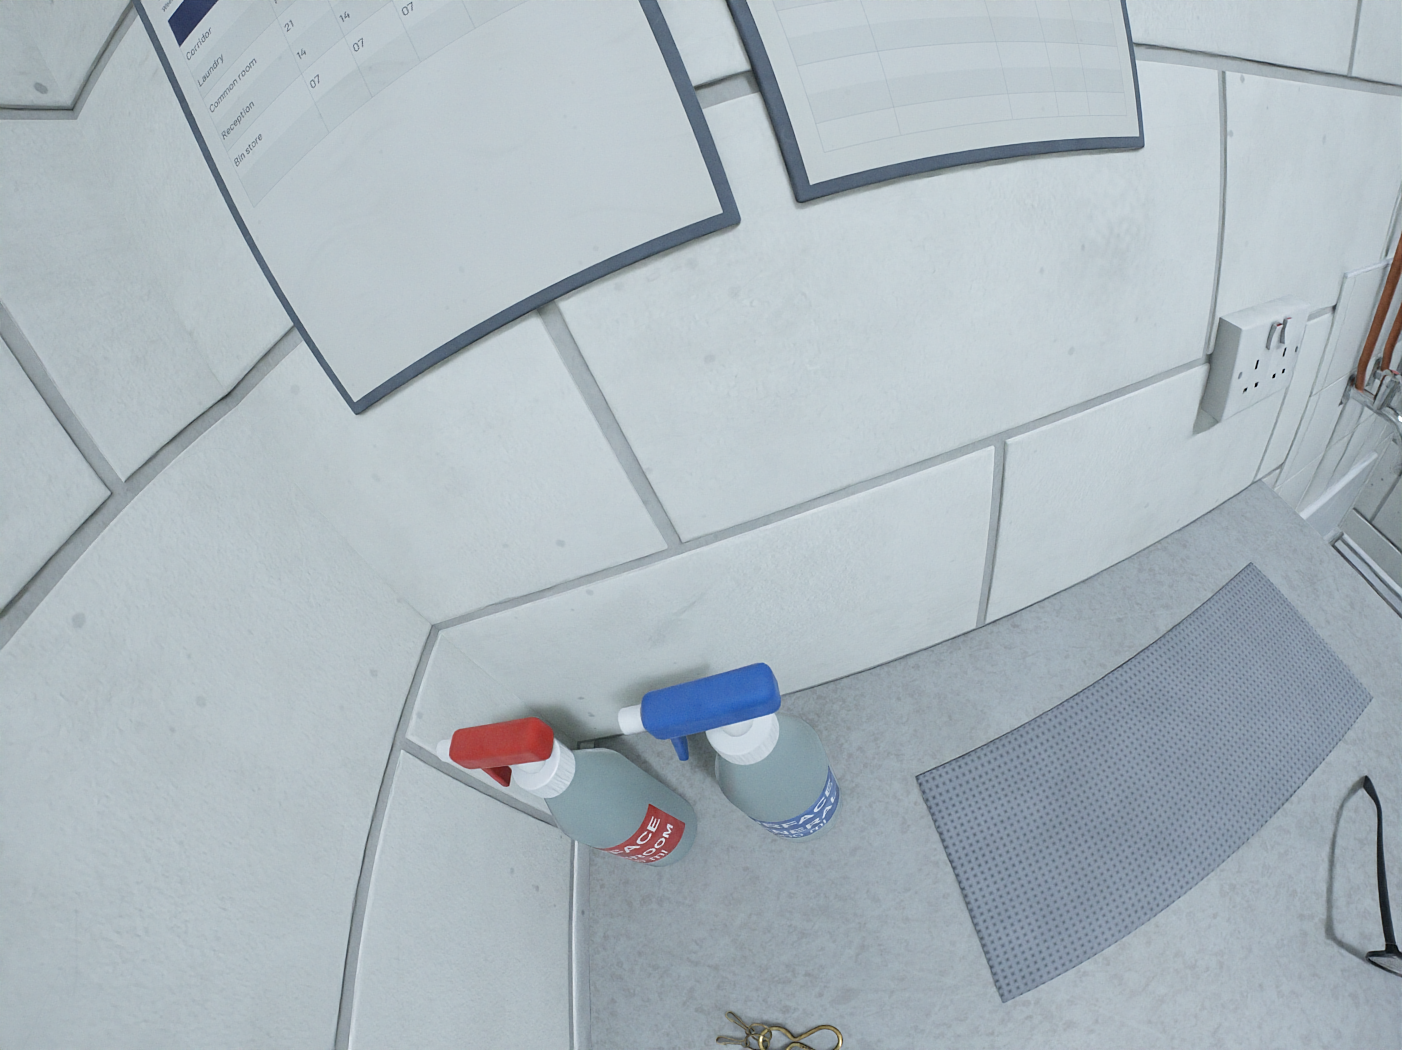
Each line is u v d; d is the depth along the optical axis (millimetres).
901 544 311
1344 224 130
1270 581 258
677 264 189
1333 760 130
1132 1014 114
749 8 119
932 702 367
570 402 225
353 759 208
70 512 84
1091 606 359
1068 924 187
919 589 345
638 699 406
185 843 91
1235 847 149
